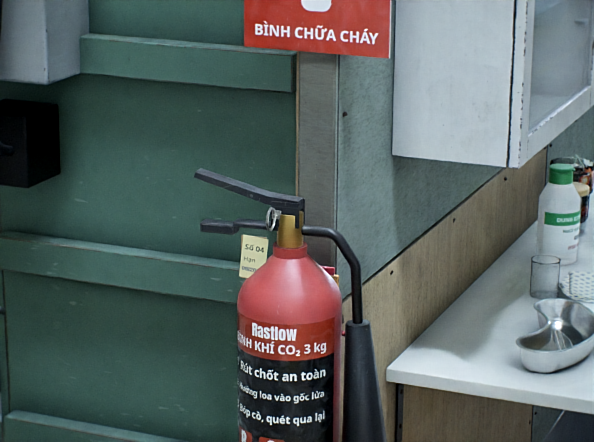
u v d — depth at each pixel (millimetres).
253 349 2096
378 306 2371
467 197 2743
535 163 3132
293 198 2084
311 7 2088
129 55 2452
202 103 2466
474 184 2758
